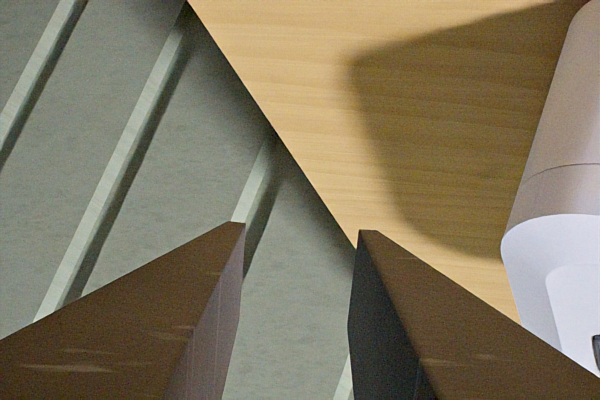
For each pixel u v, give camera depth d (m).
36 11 0.858
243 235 0.122
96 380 0.089
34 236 0.754
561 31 0.260
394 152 0.316
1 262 0.752
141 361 0.092
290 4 0.279
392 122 0.305
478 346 0.099
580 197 0.221
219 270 0.110
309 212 0.696
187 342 0.096
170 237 0.719
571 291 0.233
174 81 0.792
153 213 0.733
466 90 0.286
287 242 0.690
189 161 0.744
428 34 0.274
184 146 0.751
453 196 0.325
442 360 0.096
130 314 0.100
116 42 0.817
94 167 0.767
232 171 0.729
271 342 0.661
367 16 0.275
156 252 0.717
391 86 0.293
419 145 0.310
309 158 0.331
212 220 0.716
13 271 0.745
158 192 0.740
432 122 0.300
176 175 0.742
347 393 0.638
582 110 0.232
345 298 0.660
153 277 0.108
